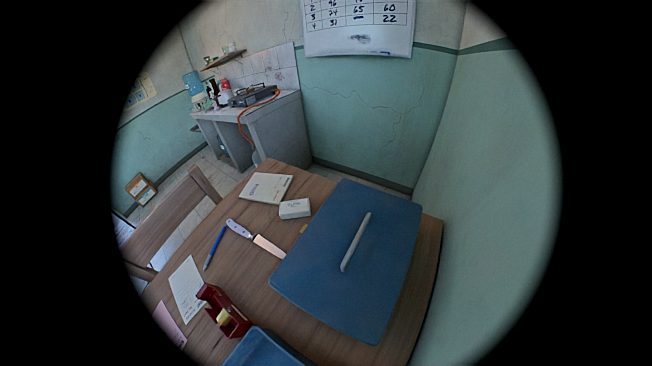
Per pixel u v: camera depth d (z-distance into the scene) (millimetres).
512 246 100
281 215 348
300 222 357
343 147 1354
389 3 451
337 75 912
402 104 851
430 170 769
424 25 469
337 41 724
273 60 1000
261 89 992
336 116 1163
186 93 1652
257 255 298
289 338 185
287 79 1091
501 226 131
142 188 1293
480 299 112
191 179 353
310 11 619
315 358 162
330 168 1639
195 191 373
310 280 192
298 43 830
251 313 211
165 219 286
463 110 385
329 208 277
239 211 383
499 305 81
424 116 827
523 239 88
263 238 320
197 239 316
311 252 222
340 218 262
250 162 1746
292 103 1111
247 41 938
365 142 1204
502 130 166
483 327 83
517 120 127
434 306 203
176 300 194
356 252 219
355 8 533
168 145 1686
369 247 223
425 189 758
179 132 1801
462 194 290
